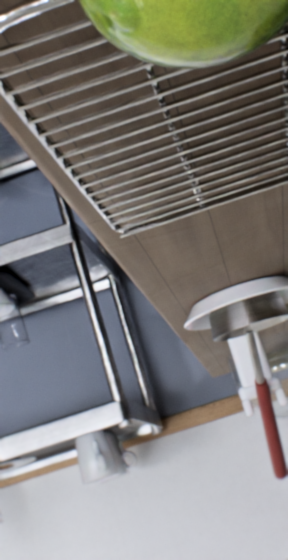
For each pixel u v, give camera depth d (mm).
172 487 2212
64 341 2339
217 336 757
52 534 2217
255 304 747
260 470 2198
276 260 708
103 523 2209
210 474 2209
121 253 558
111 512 2214
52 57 268
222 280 718
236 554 2154
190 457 2225
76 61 313
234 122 360
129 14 191
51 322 2357
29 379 2324
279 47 351
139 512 2206
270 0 194
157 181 398
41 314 2366
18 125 347
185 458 2226
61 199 1873
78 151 340
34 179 2467
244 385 879
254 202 539
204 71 351
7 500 2251
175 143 362
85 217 473
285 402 871
